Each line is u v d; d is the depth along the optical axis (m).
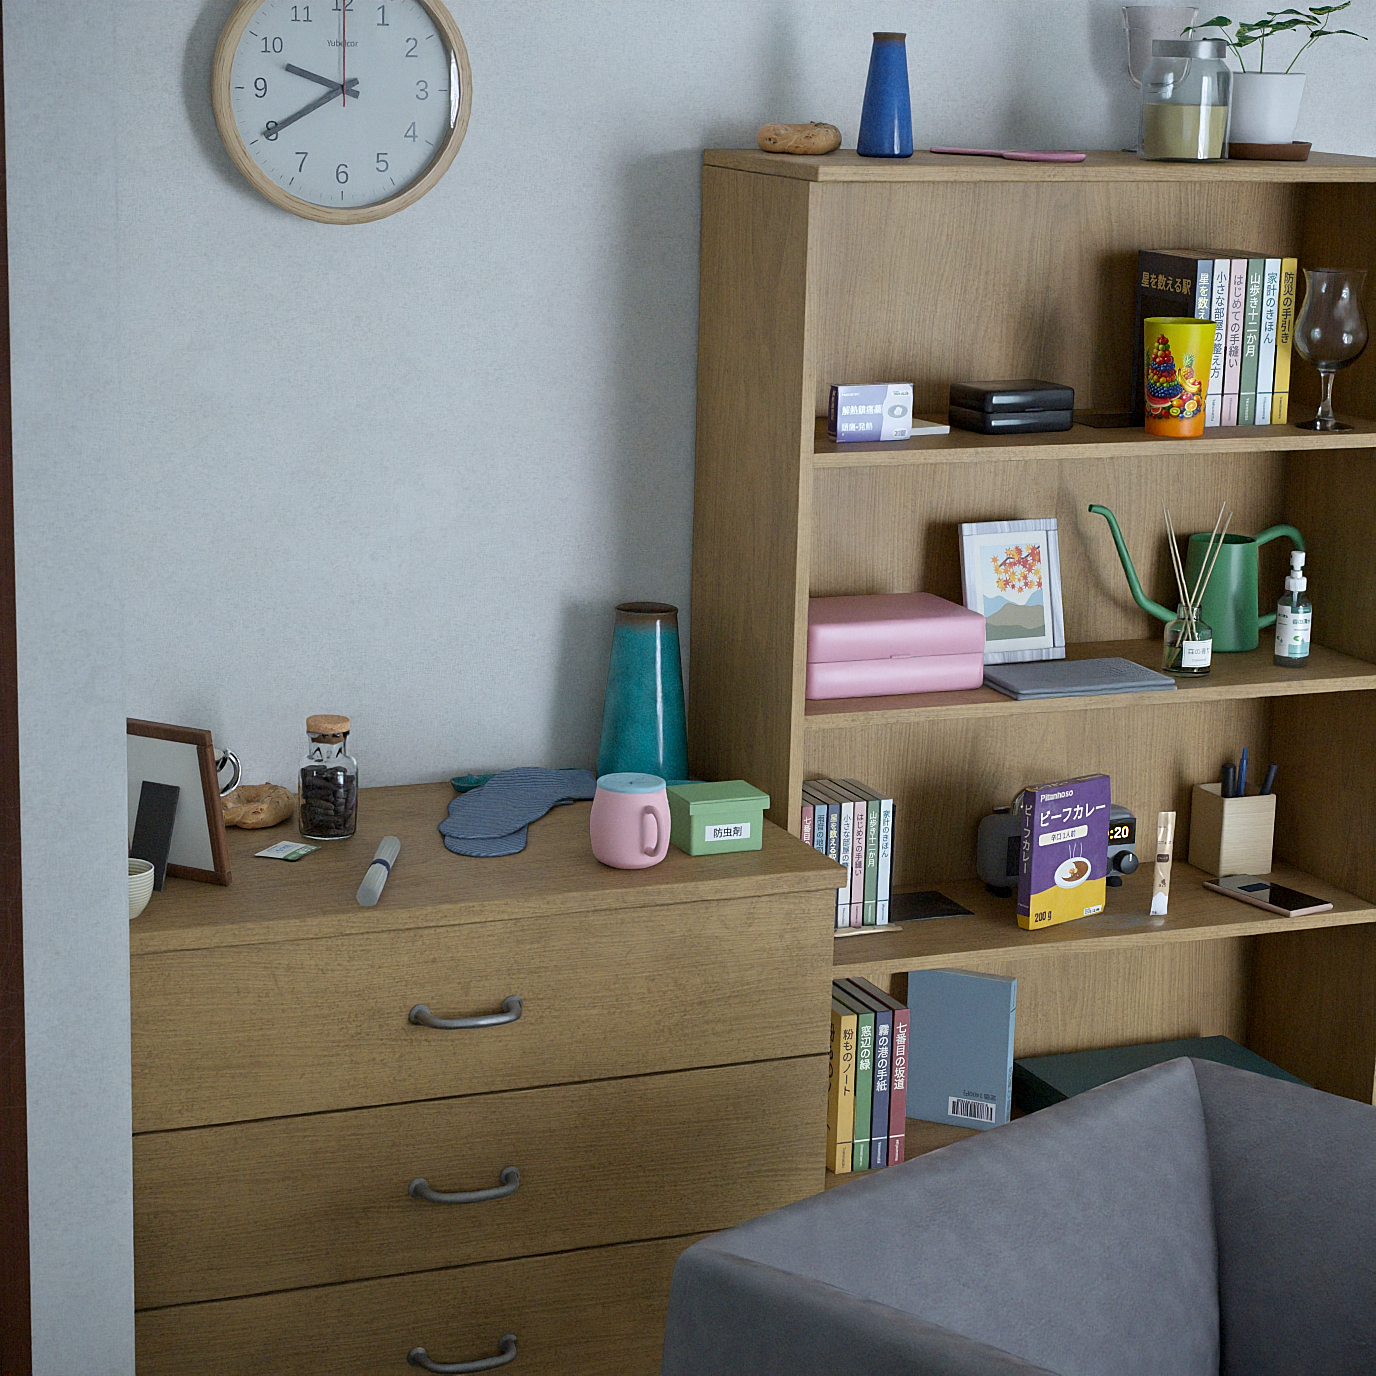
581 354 3.455
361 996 3.015
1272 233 3.742
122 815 2.393
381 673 3.443
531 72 3.364
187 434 3.302
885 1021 3.562
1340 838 3.765
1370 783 3.701
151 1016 2.937
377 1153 3.057
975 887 3.731
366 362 3.361
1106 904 3.675
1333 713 3.762
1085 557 3.737
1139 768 3.830
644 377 3.490
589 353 3.458
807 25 3.476
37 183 2.267
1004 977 3.694
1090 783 3.579
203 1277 3.014
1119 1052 3.839
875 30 3.509
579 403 3.466
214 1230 3.008
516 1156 3.117
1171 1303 2.625
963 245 3.585
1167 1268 2.638
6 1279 2.430
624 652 3.438
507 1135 3.108
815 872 3.172
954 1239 2.514
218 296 3.283
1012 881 3.686
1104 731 3.799
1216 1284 2.700
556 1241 3.155
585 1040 3.120
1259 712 3.881
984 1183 2.583
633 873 3.144
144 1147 2.962
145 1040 2.939
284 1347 3.063
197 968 2.944
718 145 3.465
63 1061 2.416
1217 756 3.871
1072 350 3.670
